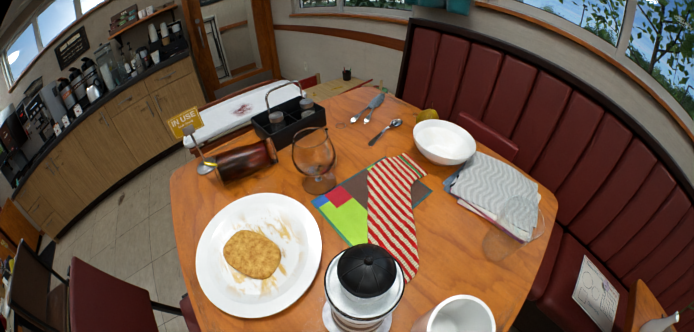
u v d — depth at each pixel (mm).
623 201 373
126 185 1397
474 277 289
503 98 708
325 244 342
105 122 993
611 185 416
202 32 1709
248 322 242
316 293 283
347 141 535
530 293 498
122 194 1311
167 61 1203
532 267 283
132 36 1091
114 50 1003
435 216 377
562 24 431
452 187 408
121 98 1038
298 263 309
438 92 943
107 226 1038
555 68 476
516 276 277
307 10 1621
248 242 322
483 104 793
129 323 216
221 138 658
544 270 521
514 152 660
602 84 384
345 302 154
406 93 1095
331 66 1718
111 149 1136
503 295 259
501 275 284
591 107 421
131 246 971
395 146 520
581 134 487
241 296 262
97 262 785
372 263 135
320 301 274
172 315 731
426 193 412
